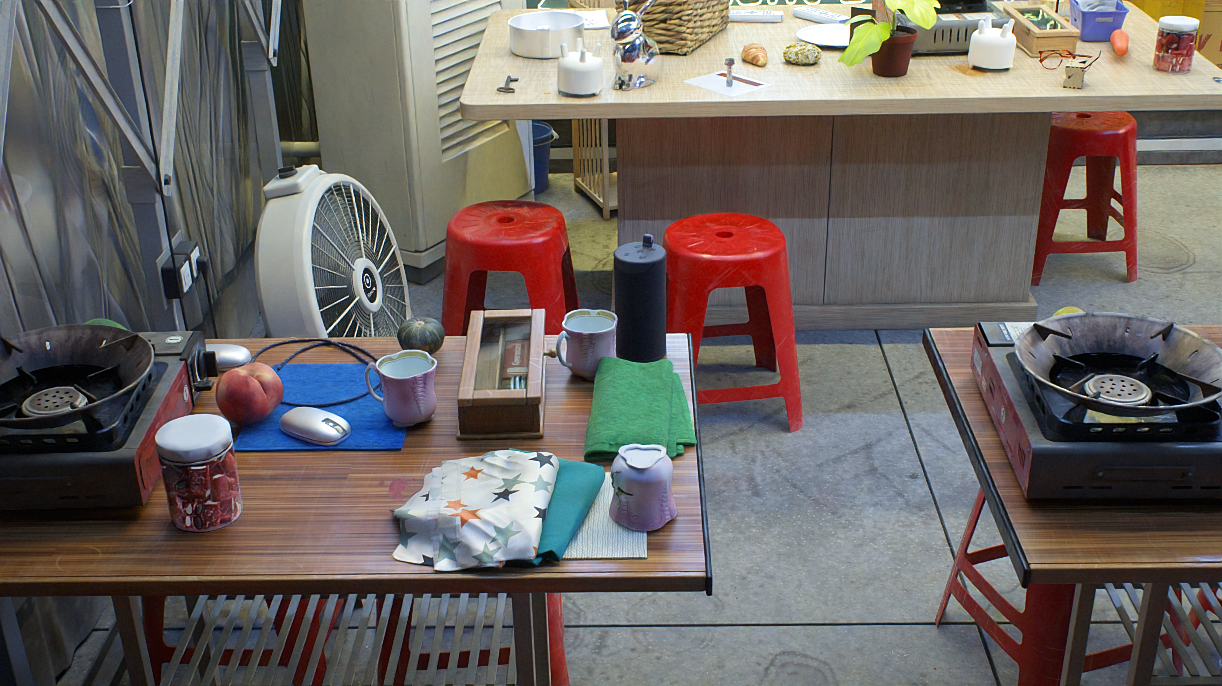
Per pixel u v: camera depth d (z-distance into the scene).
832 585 2.866
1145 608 1.933
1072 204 4.402
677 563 1.693
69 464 1.772
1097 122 4.042
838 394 3.579
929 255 3.823
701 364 3.739
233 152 4.432
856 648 2.688
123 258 4.458
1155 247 4.379
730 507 3.128
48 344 2.047
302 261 3.035
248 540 1.753
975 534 3.017
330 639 2.742
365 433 1.976
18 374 1.932
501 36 3.887
